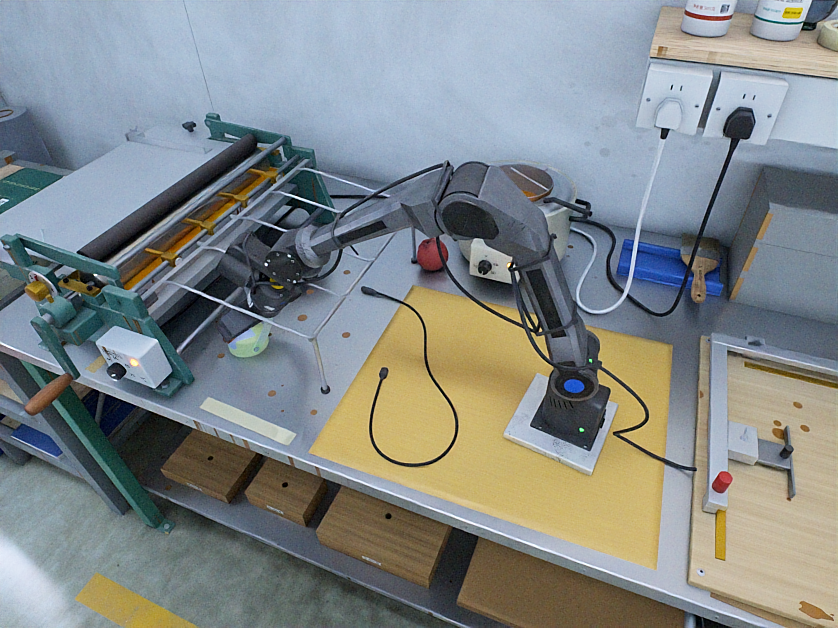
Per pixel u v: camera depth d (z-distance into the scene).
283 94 1.369
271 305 0.800
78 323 0.846
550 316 0.669
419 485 0.764
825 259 0.914
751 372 0.887
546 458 0.791
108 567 1.490
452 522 0.739
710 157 1.072
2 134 1.647
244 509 1.424
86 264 0.828
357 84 1.272
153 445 1.793
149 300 0.833
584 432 0.782
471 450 0.805
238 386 0.909
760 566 0.653
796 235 0.909
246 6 1.251
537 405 0.846
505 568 1.271
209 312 1.051
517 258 0.626
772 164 1.035
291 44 1.270
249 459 1.489
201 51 1.380
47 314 0.817
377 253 0.959
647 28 0.973
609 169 1.169
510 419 0.845
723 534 0.684
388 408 0.867
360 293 1.082
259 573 1.473
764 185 0.968
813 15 0.791
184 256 0.985
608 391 0.757
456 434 0.821
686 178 1.117
